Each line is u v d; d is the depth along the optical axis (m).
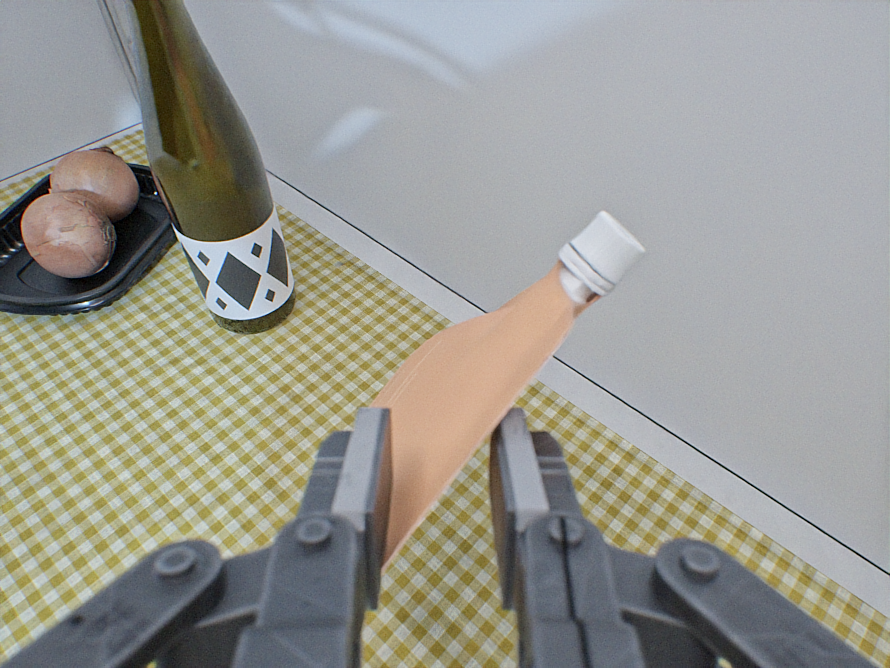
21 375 0.495
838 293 0.318
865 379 0.335
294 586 0.083
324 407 0.480
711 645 0.079
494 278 0.513
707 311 0.382
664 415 0.465
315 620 0.077
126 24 0.640
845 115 0.270
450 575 0.397
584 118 0.363
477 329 0.186
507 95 0.392
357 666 0.094
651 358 0.440
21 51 0.617
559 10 0.334
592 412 0.482
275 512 0.423
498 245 0.484
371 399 0.485
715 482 0.444
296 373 0.501
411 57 0.431
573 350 0.496
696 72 0.303
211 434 0.462
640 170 0.357
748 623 0.078
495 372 0.144
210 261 0.454
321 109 0.544
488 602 0.386
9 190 0.652
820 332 0.338
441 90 0.430
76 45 0.651
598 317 0.453
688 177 0.339
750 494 0.439
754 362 0.380
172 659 0.084
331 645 0.068
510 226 0.462
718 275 0.362
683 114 0.320
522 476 0.108
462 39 0.391
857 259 0.302
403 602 0.386
